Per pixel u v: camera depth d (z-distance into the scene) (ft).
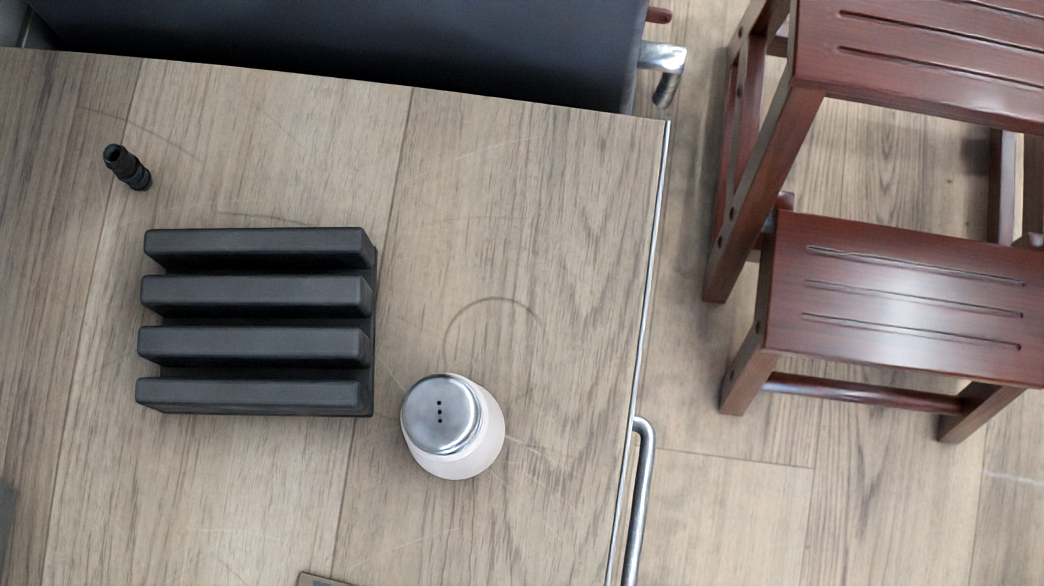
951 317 4.185
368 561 2.214
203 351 2.111
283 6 2.334
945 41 3.342
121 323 2.313
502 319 2.299
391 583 2.205
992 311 4.205
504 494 2.234
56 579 2.213
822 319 4.214
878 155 5.345
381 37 2.433
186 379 2.105
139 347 2.116
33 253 2.346
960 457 5.064
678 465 5.090
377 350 2.292
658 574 5.000
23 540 2.229
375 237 2.336
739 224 4.411
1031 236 4.329
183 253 2.154
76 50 2.731
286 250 2.147
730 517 5.041
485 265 2.321
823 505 5.041
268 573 2.212
